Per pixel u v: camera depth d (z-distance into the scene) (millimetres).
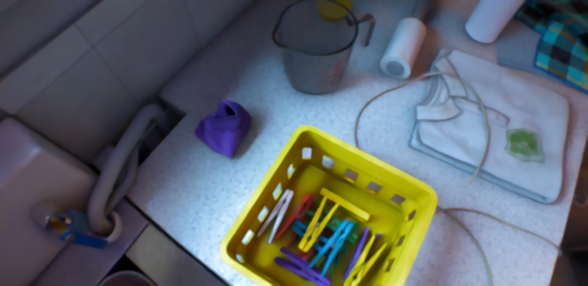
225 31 568
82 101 386
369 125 476
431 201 322
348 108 490
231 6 551
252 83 513
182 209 421
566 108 460
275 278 377
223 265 388
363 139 466
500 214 411
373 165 346
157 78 489
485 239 396
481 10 505
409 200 374
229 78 519
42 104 339
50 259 380
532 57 535
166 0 420
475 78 498
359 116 484
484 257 383
